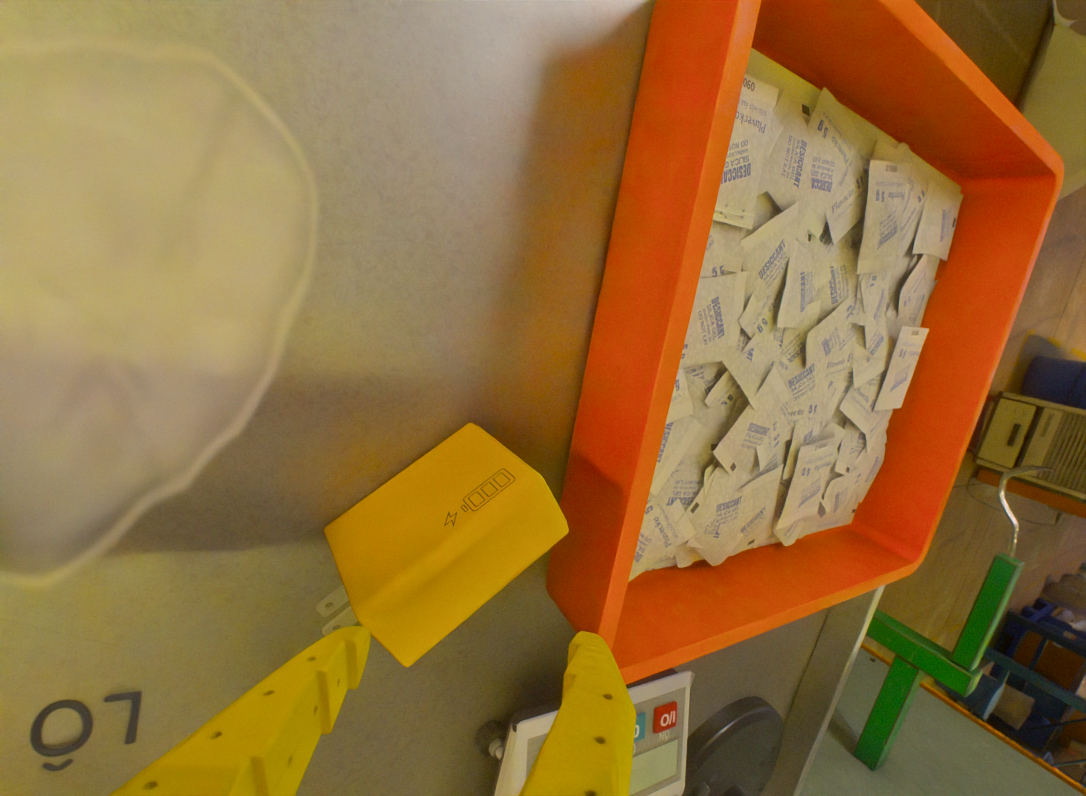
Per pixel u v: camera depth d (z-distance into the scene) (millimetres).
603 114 209
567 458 253
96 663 171
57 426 147
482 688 270
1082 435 2437
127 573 168
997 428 2680
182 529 173
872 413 364
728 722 410
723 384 277
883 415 380
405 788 263
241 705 82
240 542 184
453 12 169
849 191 281
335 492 198
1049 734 4686
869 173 278
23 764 167
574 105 201
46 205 132
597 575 225
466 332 206
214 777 69
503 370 220
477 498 173
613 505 217
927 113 272
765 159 243
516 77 187
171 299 153
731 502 305
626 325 212
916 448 394
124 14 129
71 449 150
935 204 334
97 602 166
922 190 323
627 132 217
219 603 187
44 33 123
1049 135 1927
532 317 220
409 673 242
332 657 96
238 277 160
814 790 614
